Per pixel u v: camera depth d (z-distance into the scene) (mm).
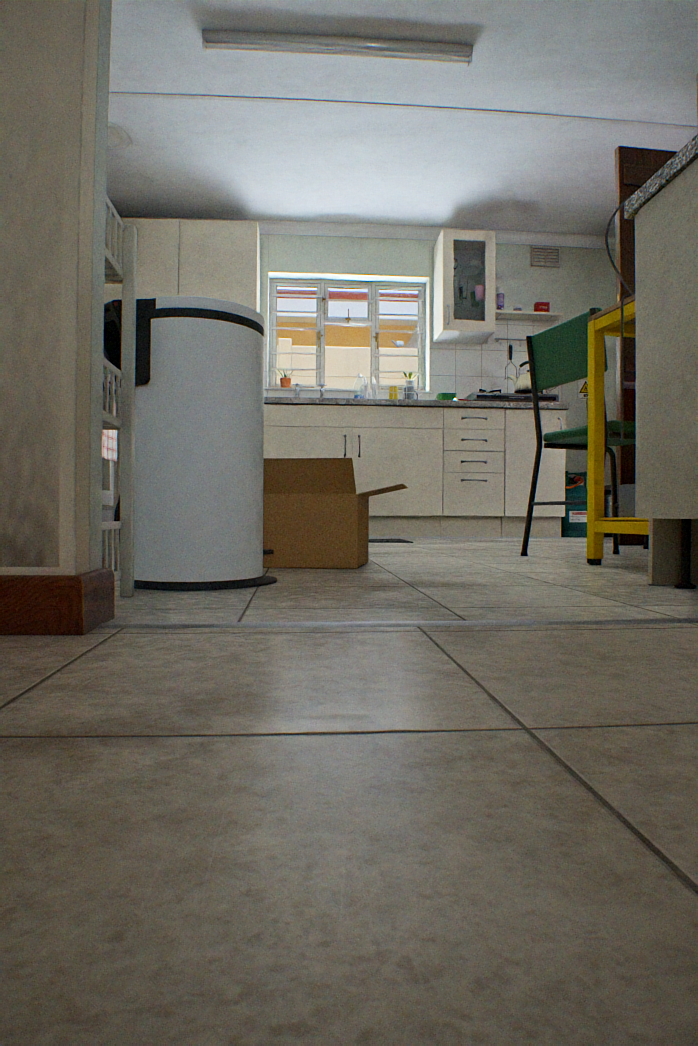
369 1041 187
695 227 1284
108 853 293
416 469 4330
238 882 271
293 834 314
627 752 424
